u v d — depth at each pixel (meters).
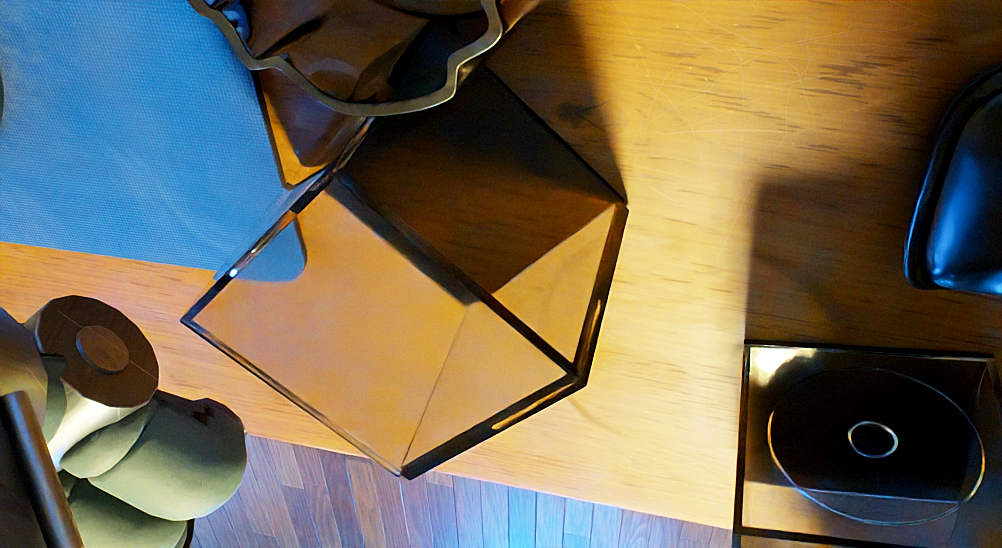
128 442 0.107
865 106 0.225
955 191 0.219
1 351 0.063
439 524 1.818
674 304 0.284
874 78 0.219
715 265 0.270
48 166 0.303
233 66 0.257
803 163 0.240
